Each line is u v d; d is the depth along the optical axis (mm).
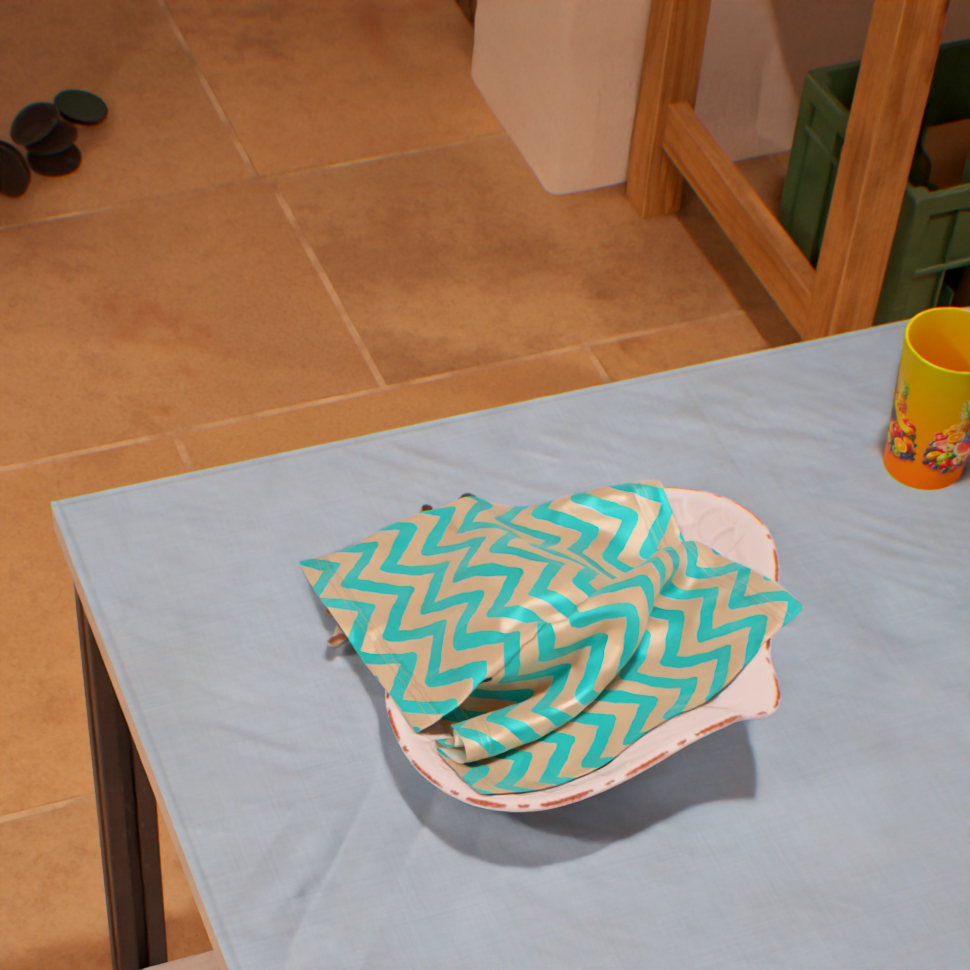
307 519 1814
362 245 3336
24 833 2627
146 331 3196
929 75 2671
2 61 3594
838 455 1886
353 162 3468
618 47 3269
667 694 1650
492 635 1638
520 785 1603
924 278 2995
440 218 3384
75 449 3040
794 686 1721
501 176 3455
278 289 3265
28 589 2873
